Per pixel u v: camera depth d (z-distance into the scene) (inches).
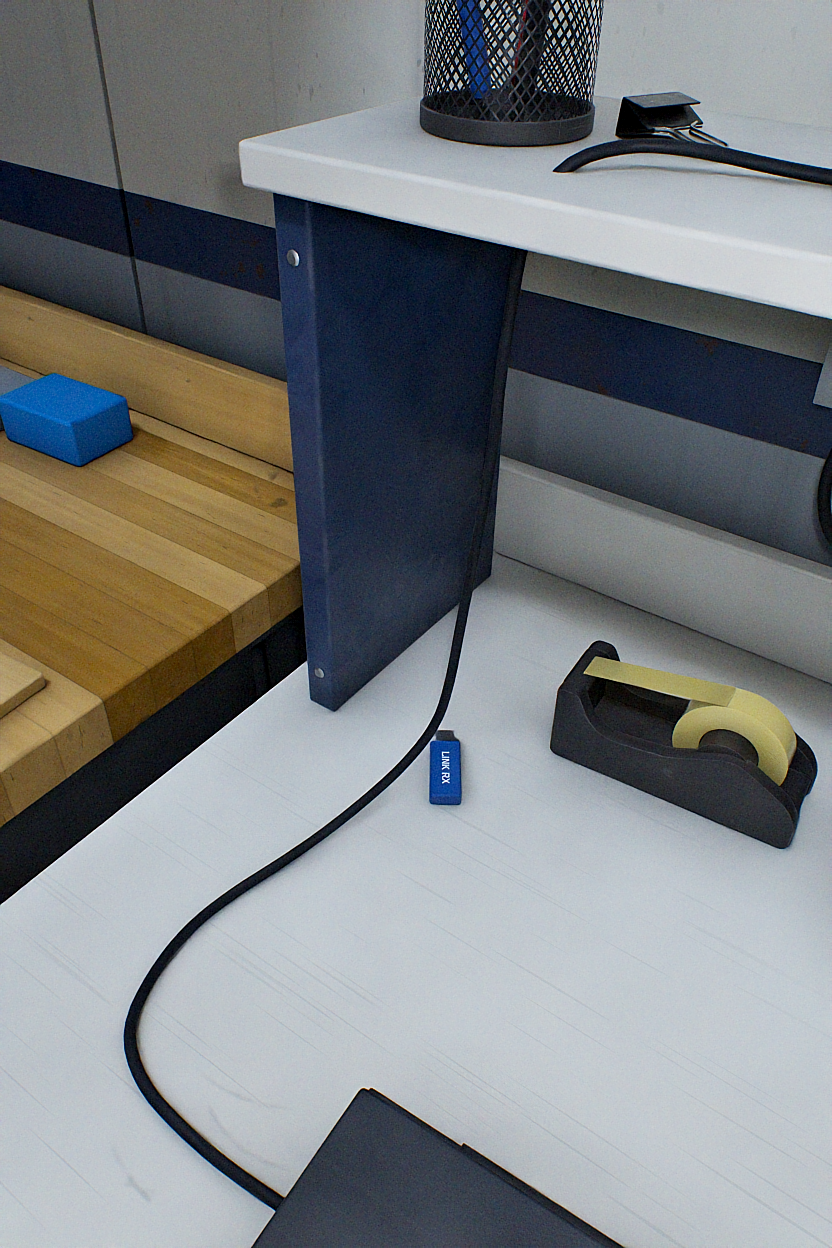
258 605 29.31
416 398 22.58
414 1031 18.21
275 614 30.22
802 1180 16.26
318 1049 17.90
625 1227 15.65
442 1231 14.65
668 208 14.01
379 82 26.56
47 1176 16.11
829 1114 17.13
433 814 22.37
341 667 24.37
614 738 22.66
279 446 34.29
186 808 22.38
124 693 25.83
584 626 28.00
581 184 14.98
